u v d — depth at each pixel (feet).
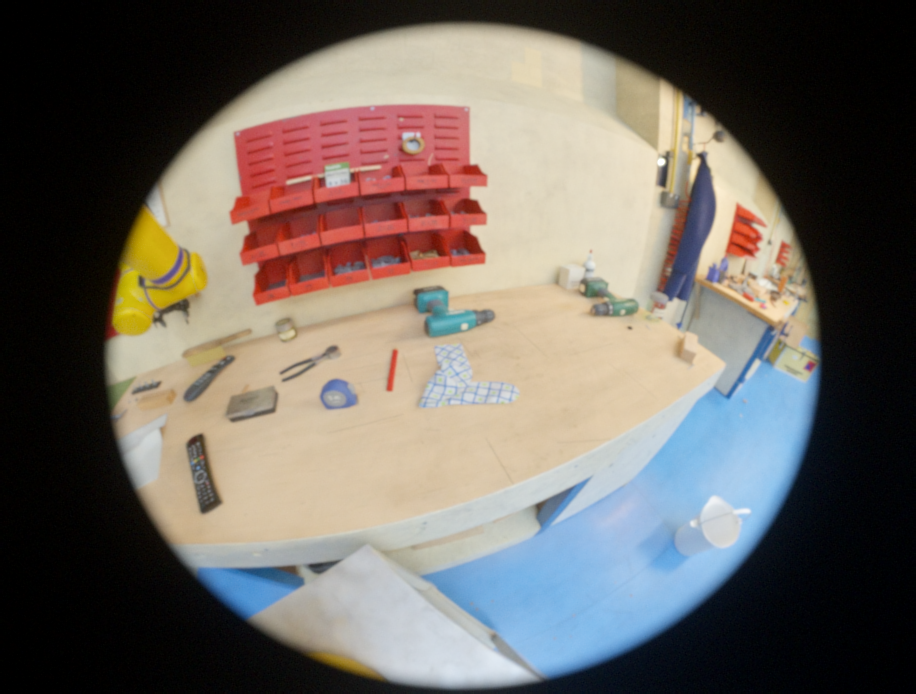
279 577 1.809
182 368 2.104
